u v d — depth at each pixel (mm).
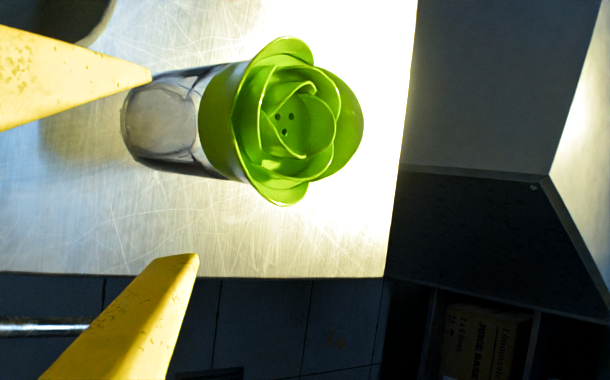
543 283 946
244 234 340
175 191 307
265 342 1519
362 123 241
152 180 297
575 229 734
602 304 903
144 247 297
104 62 132
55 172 262
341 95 240
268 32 339
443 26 928
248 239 342
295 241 366
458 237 948
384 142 415
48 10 245
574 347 1646
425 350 1690
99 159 276
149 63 290
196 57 308
